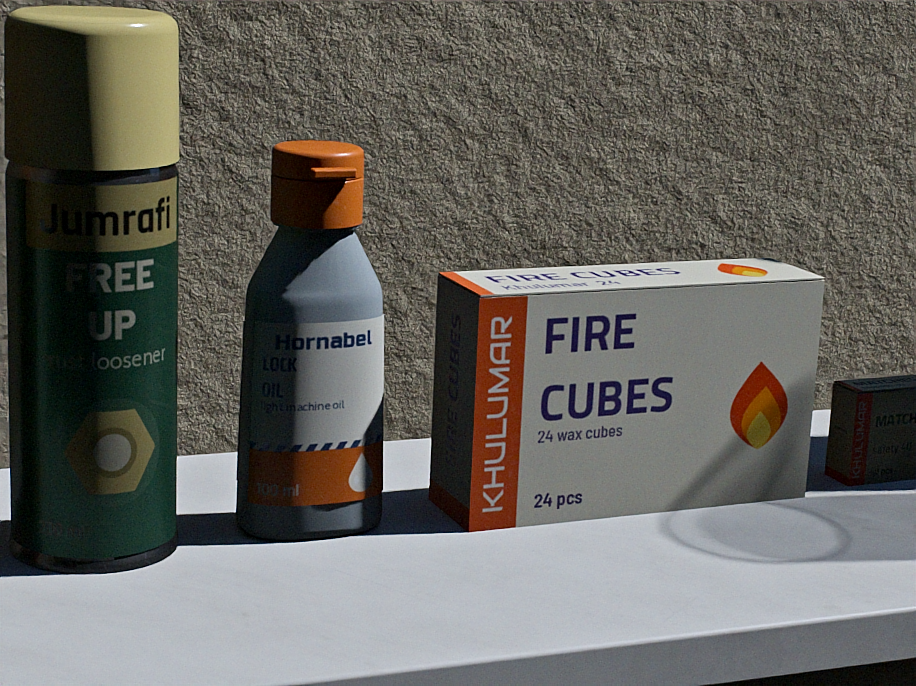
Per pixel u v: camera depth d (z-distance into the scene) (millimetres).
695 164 725
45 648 505
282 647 512
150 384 555
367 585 560
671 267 646
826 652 553
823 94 739
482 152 692
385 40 667
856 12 735
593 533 613
